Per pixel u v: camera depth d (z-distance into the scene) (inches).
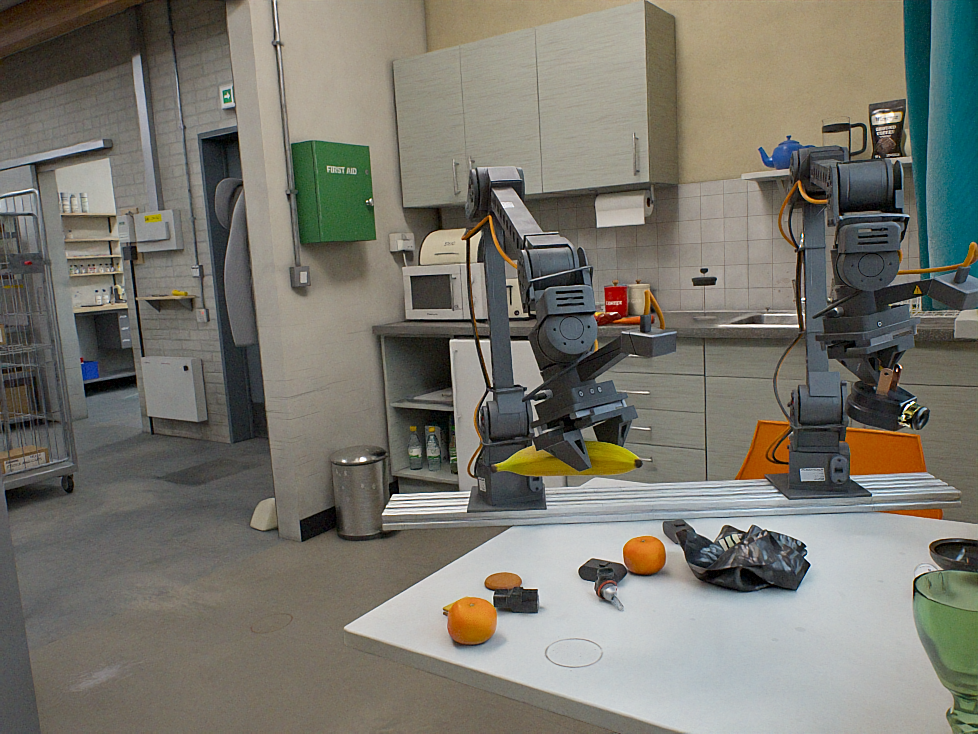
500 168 49.62
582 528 53.09
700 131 132.45
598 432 36.53
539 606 41.88
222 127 198.99
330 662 95.22
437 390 160.65
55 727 84.90
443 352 165.51
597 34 126.70
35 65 242.42
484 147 141.81
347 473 134.22
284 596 114.90
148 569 128.43
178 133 208.99
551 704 33.87
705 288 135.67
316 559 128.46
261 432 219.90
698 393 115.82
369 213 140.09
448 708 84.11
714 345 113.38
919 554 45.66
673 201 136.47
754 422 111.85
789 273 127.57
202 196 207.51
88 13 187.31
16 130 254.40
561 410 33.97
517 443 55.54
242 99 128.14
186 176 208.44
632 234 141.61
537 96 134.37
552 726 79.87
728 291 133.53
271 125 128.35
